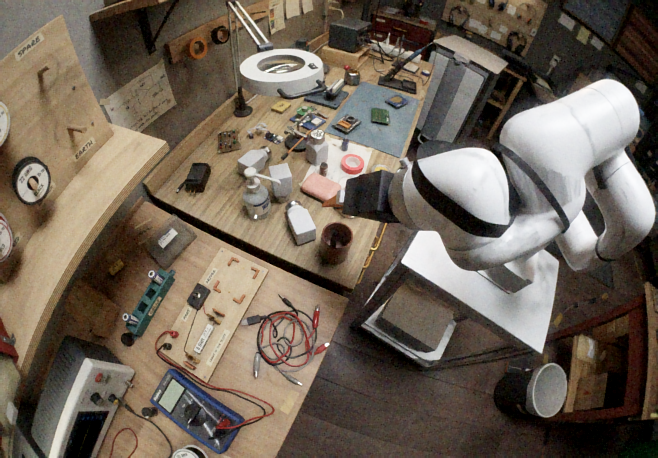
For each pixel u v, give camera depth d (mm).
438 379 1178
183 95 616
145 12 351
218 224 618
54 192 267
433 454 972
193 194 657
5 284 193
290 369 474
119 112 445
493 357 650
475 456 949
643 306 572
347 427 1045
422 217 245
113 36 322
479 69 1199
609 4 673
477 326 1327
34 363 328
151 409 374
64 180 280
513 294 567
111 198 284
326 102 873
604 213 217
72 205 273
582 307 1402
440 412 1089
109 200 282
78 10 208
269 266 577
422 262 594
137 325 448
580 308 1398
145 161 319
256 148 753
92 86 344
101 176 302
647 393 341
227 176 693
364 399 1119
